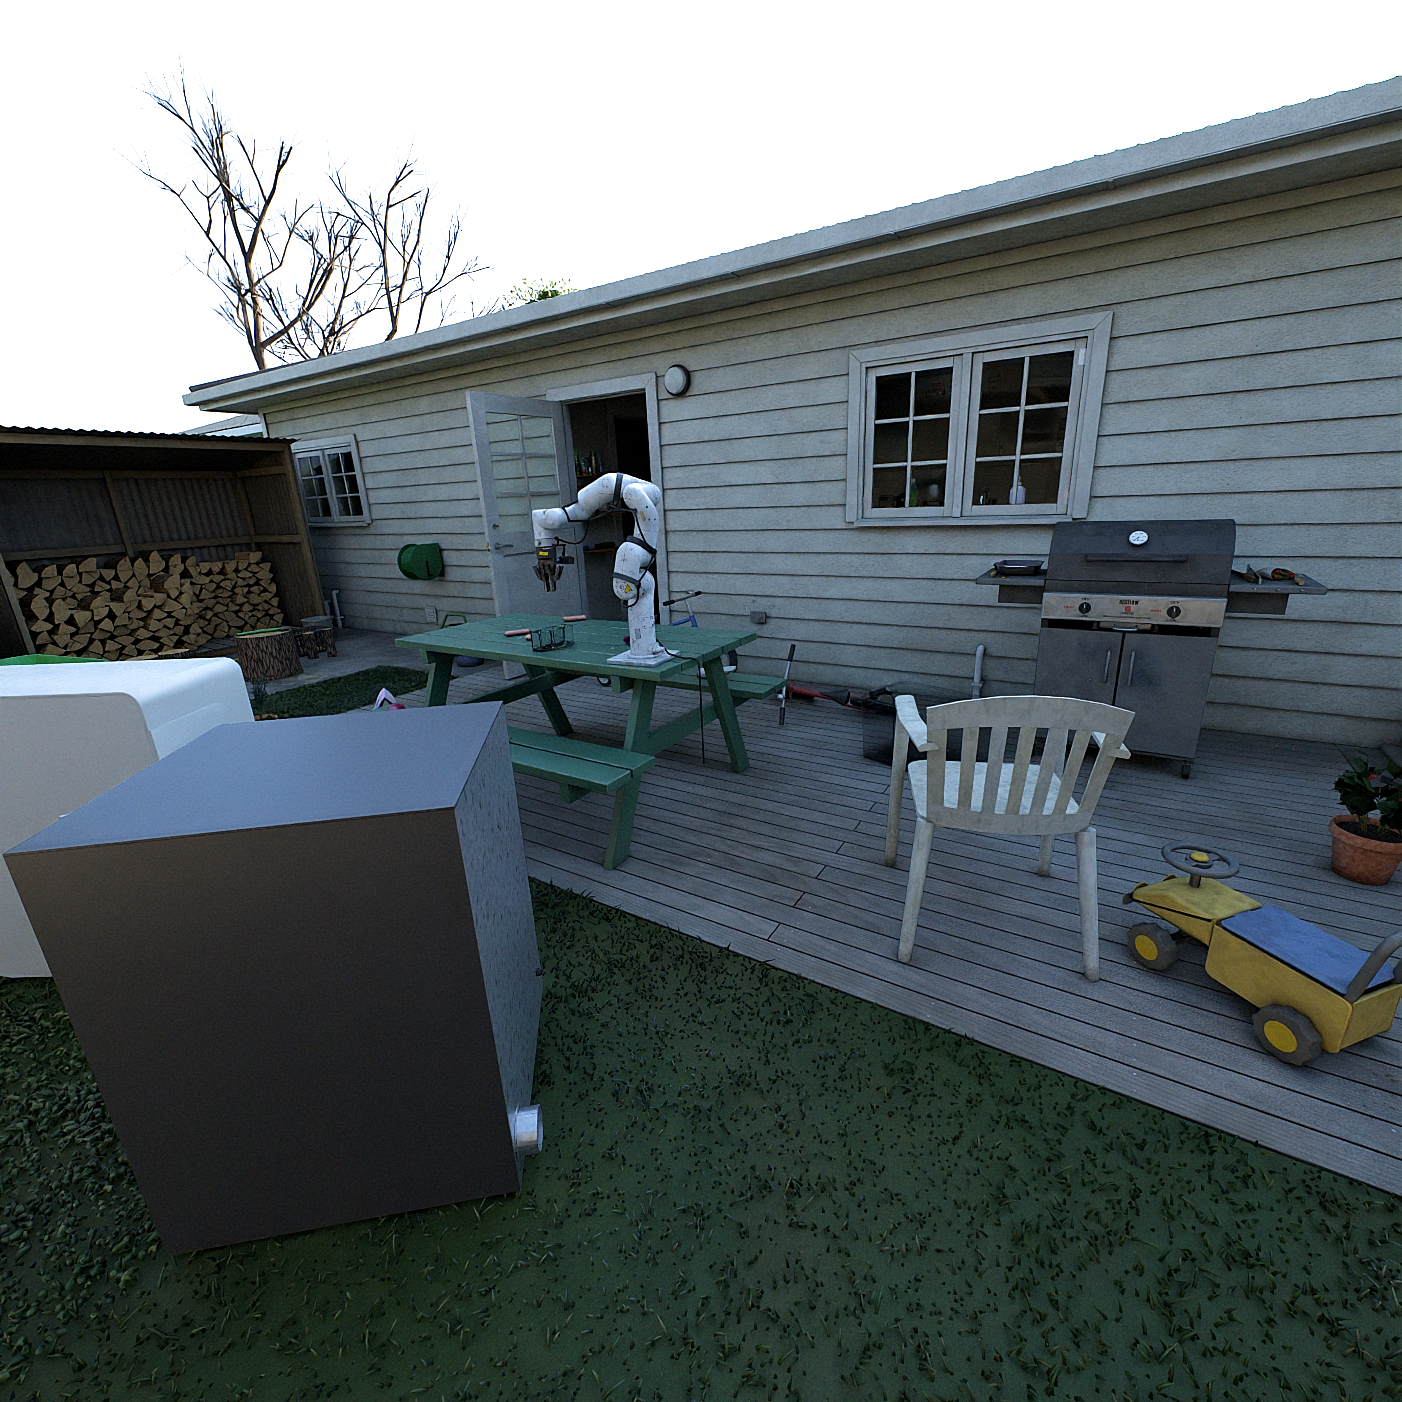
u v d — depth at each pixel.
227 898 1.014
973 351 3.548
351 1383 1.019
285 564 7.154
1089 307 3.256
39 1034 1.732
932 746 1.660
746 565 4.647
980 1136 1.359
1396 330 2.743
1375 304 2.761
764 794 2.944
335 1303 1.122
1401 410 2.797
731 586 4.758
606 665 2.372
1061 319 3.302
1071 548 2.916
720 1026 1.671
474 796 1.176
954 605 3.988
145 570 6.188
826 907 2.128
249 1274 1.171
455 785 1.106
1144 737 2.929
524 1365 1.031
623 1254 1.176
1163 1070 1.493
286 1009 1.084
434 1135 1.206
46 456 5.539
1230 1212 1.200
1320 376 2.897
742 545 4.619
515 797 1.630
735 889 2.254
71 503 6.036
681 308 4.136
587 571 6.089
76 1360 1.061
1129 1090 1.448
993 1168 1.296
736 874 2.335
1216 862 2.281
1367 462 2.899
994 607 3.872
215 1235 1.193
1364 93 2.283
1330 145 2.424
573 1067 1.569
